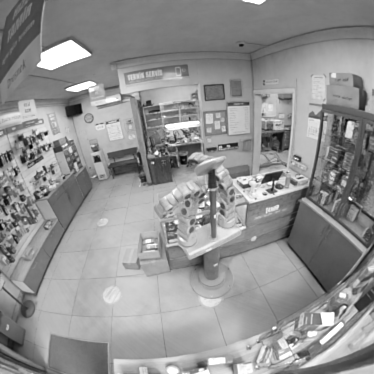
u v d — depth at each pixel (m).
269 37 1.472
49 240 2.255
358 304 0.362
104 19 0.833
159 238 2.072
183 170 5.020
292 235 1.945
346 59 0.853
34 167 2.542
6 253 1.364
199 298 1.642
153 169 4.177
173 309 1.544
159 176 4.293
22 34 0.167
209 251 1.454
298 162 2.059
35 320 1.132
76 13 0.603
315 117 1.569
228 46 1.963
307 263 1.644
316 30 0.940
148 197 3.830
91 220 3.199
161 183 4.393
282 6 0.705
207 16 1.058
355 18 0.346
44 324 1.134
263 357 0.665
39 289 1.620
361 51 0.620
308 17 0.742
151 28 1.211
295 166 2.141
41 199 2.436
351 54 0.760
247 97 2.748
